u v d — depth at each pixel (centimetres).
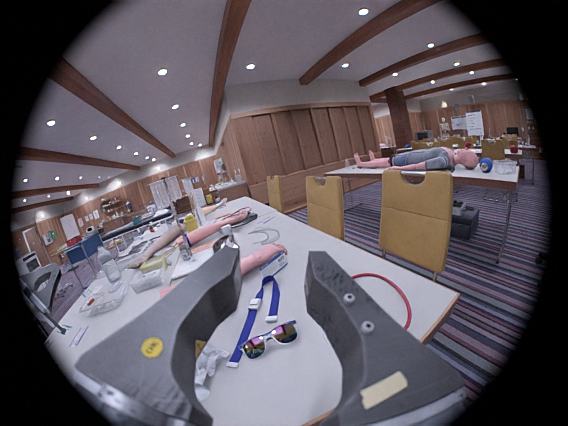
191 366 5.3
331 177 108.1
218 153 732.6
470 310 78.6
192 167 839.6
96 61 101.4
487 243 123.2
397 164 195.3
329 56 252.9
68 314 52.8
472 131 481.2
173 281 75.6
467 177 108.2
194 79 243.9
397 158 193.2
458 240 149.0
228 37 151.2
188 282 7.0
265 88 334.8
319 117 394.3
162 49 143.9
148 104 259.4
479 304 77.9
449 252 139.7
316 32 188.5
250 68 259.3
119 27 80.3
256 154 353.4
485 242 125.9
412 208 77.0
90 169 425.7
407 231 81.4
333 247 74.0
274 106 348.6
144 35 108.6
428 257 70.5
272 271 64.9
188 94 288.5
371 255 61.1
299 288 55.4
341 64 303.9
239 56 218.5
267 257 71.3
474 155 115.6
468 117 478.5
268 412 22.0
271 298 53.6
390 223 91.7
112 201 709.5
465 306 83.6
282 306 49.4
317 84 373.1
